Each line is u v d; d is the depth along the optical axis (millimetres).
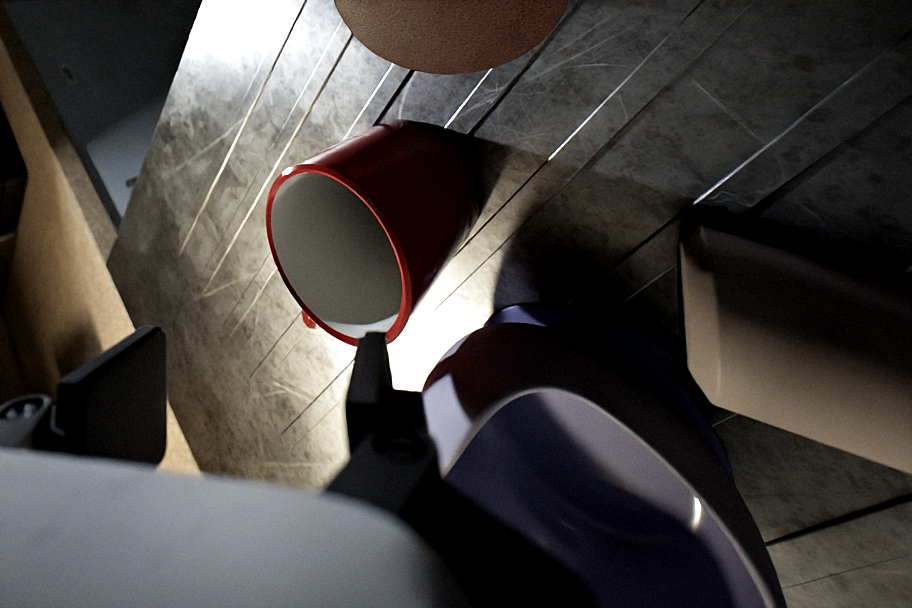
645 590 180
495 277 237
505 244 233
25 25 973
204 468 450
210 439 439
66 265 695
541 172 218
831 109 153
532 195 221
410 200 193
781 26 161
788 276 140
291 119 334
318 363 331
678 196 183
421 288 179
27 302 859
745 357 135
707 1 173
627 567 187
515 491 215
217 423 429
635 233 194
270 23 345
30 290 840
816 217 158
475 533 61
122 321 565
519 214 226
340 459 322
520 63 221
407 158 217
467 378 183
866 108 148
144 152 801
